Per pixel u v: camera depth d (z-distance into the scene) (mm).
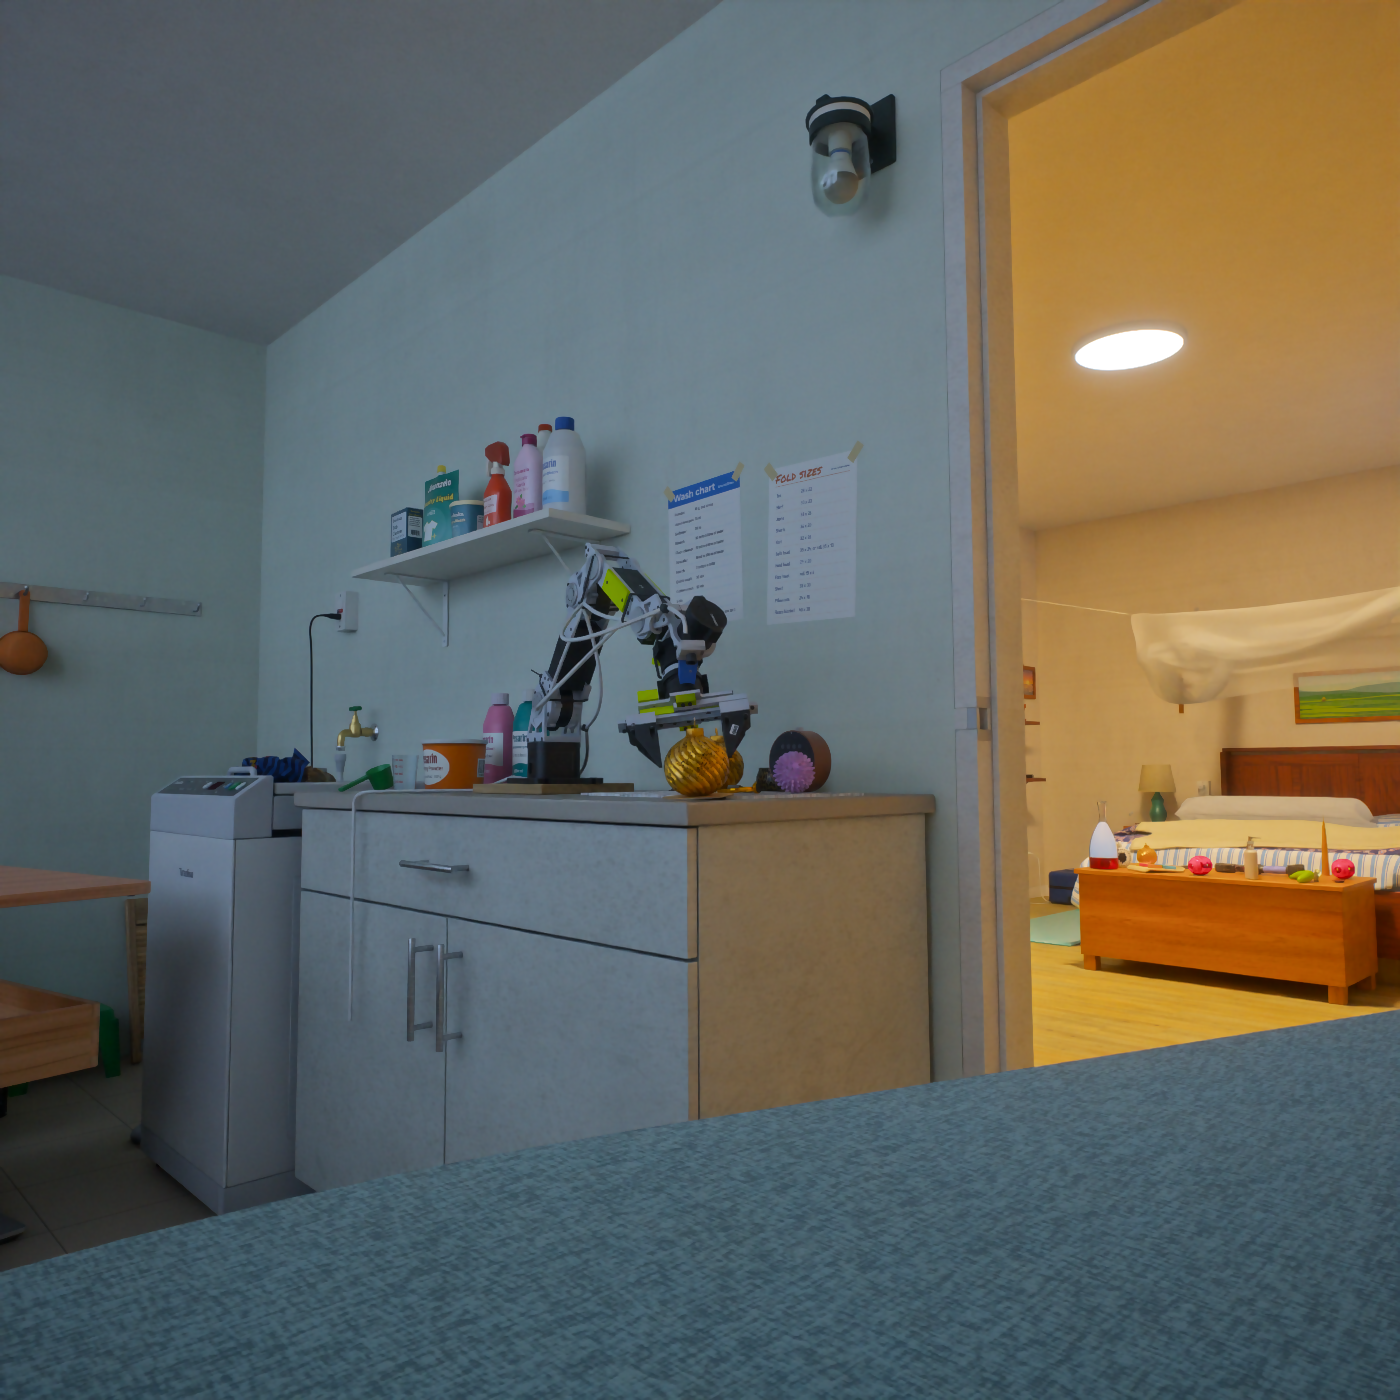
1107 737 7342
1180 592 7022
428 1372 105
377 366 3211
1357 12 2468
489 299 2756
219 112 2501
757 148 2057
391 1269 127
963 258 1701
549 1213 143
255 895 2158
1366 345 4413
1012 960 1658
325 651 3389
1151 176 3146
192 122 2539
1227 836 5304
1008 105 1782
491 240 2762
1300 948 4158
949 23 1742
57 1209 2212
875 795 1616
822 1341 110
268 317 3627
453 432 2860
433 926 1766
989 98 1745
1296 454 5941
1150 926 4589
